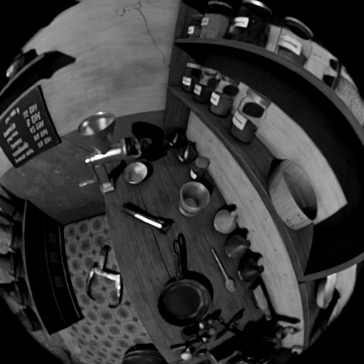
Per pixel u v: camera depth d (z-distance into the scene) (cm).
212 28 17.2
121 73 38.9
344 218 9.6
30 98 18.1
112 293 87.6
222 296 38.4
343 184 10.2
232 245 44.5
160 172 67.2
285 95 20.2
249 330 24.8
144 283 38.9
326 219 16.1
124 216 52.1
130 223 50.9
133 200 56.7
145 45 31.2
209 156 66.7
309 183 21.2
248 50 12.9
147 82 48.0
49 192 67.3
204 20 15.5
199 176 65.6
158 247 47.6
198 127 68.0
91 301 75.6
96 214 124.8
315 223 20.0
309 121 16.7
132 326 70.6
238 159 28.8
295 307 19.2
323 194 17.2
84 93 37.5
